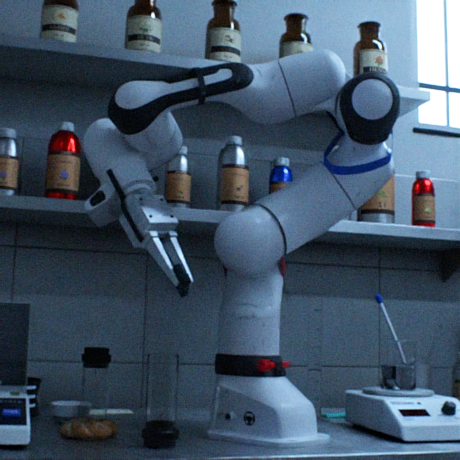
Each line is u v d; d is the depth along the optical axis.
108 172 1.260
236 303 1.270
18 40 1.439
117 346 1.621
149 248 1.206
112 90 1.692
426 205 1.707
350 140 1.258
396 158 1.884
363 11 1.913
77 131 1.656
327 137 1.835
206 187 1.727
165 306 1.664
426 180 1.721
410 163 1.894
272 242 1.215
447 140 1.936
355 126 1.210
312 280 1.775
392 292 1.833
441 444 1.202
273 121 1.299
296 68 1.255
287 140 1.802
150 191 1.270
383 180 1.266
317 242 1.791
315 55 1.265
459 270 1.897
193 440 1.179
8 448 1.032
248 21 1.813
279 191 1.282
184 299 1.678
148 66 1.530
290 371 1.730
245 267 1.208
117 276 1.641
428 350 1.841
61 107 1.652
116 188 1.239
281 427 1.159
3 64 1.536
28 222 1.591
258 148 1.778
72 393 1.581
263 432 1.174
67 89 1.662
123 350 1.624
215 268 1.709
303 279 1.768
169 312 1.665
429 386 1.542
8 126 1.613
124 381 1.616
